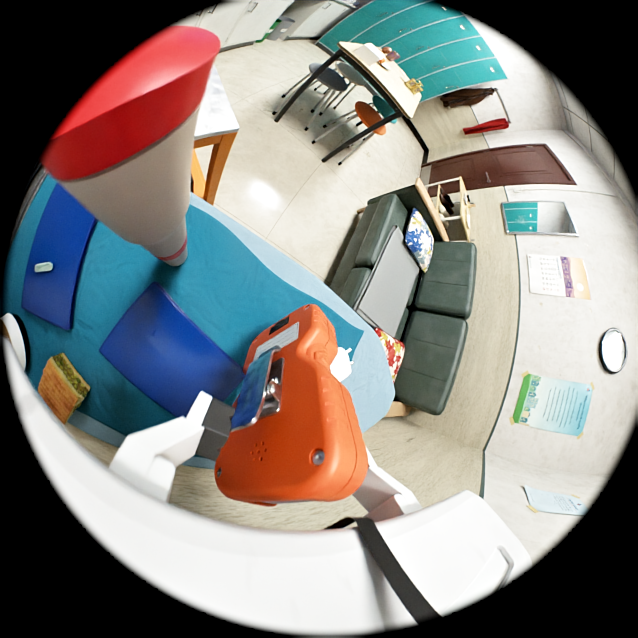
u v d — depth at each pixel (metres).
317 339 0.110
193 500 0.115
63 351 0.053
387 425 0.836
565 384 0.433
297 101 0.889
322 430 0.054
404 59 0.709
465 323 0.928
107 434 0.078
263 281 0.195
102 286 0.088
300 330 0.117
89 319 0.080
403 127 1.885
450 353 0.913
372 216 1.131
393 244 0.976
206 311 0.161
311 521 0.163
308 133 1.016
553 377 0.517
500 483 0.284
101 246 0.082
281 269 0.209
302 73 0.816
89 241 0.069
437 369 0.923
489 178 1.257
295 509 0.181
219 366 0.166
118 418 0.093
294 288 0.222
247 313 0.188
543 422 0.457
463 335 0.910
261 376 0.082
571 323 0.503
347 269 1.064
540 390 0.556
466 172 1.515
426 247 1.082
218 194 0.766
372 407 0.361
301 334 0.112
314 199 1.138
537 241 0.797
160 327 0.127
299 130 0.968
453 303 1.009
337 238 1.298
